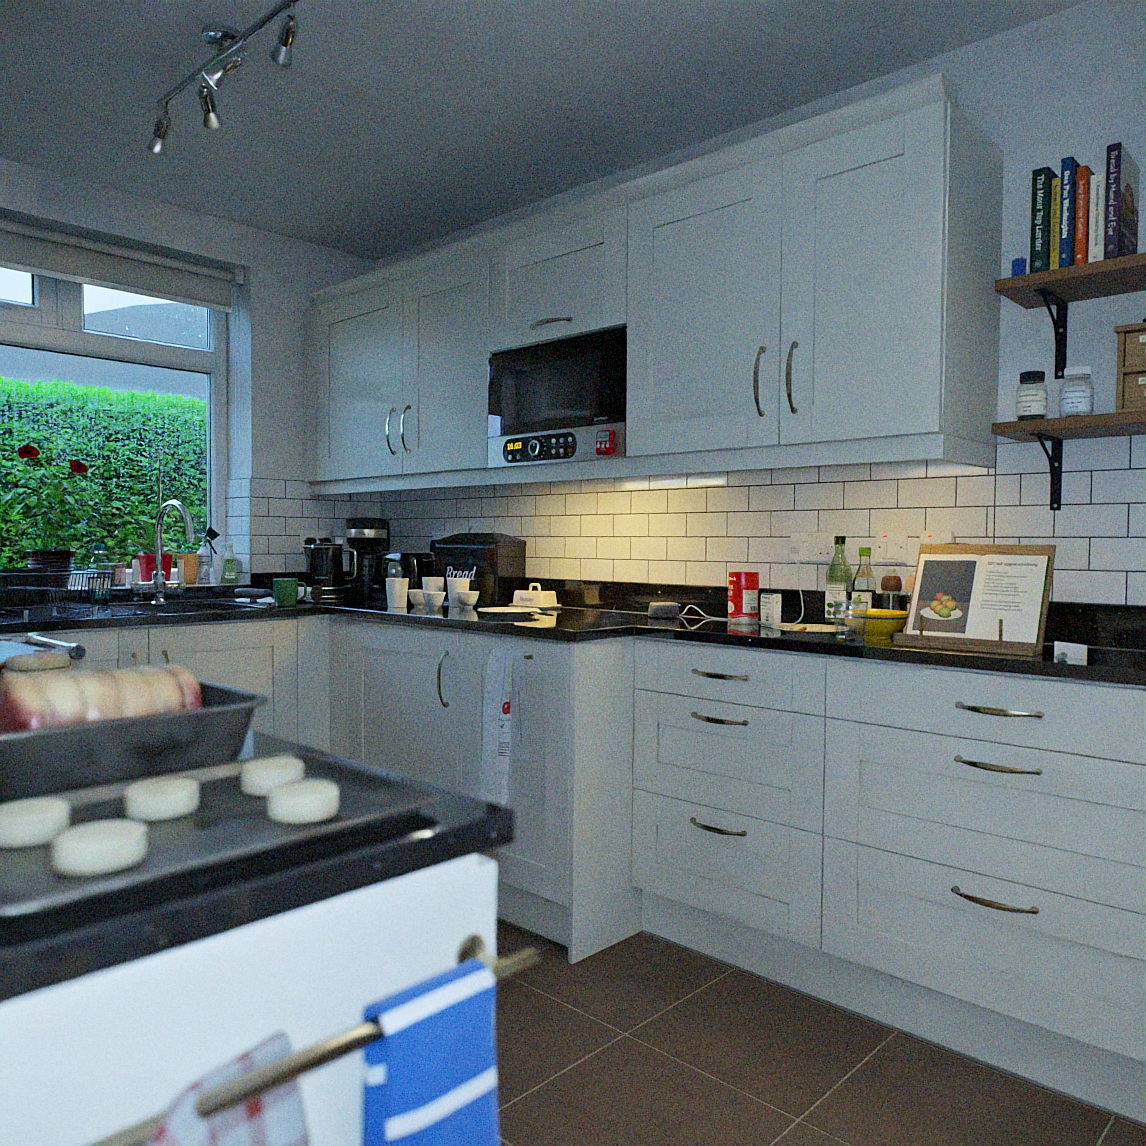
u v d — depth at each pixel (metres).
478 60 2.365
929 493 2.356
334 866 0.658
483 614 2.908
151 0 2.113
